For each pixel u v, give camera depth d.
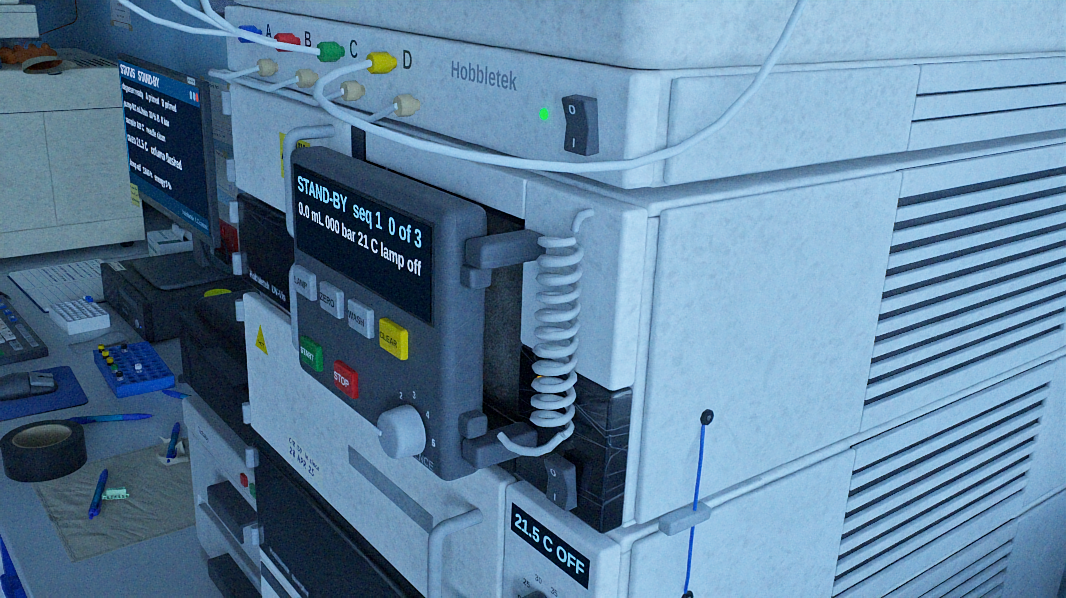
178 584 1.230
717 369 0.378
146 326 1.933
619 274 0.337
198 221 1.894
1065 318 0.570
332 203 0.423
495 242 0.353
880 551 0.518
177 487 1.448
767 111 0.352
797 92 0.359
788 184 0.380
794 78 0.356
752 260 0.372
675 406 0.369
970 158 0.457
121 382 1.736
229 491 1.117
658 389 0.360
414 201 0.371
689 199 0.347
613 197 0.350
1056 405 0.600
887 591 0.540
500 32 0.370
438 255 0.361
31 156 2.350
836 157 0.386
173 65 2.705
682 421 0.374
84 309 2.049
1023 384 0.560
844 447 0.465
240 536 1.057
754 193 0.369
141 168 2.142
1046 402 0.591
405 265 0.380
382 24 0.442
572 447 0.376
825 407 0.435
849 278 0.417
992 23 0.432
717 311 0.368
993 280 0.507
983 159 0.458
